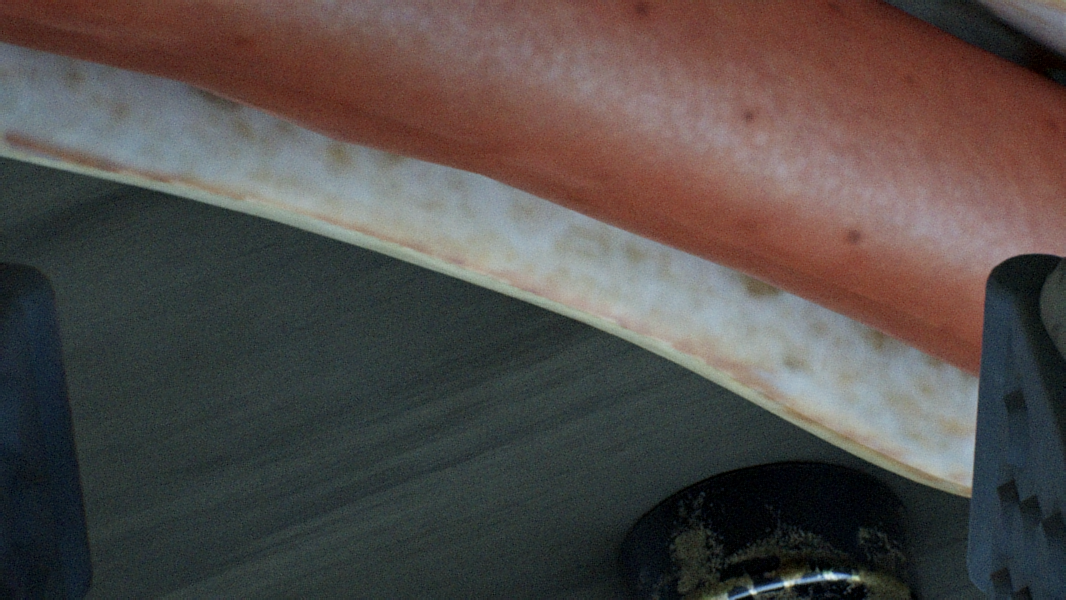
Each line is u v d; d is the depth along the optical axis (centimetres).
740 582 22.3
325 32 13.0
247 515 22.3
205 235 19.3
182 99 14.5
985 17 17.4
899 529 23.3
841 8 14.8
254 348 20.5
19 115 13.9
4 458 9.3
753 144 14.3
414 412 21.5
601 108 13.8
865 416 16.8
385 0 13.1
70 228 19.0
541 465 22.4
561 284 15.7
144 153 14.3
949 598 25.3
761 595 22.3
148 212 19.0
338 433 21.5
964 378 17.2
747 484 22.8
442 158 14.0
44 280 9.7
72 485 10.0
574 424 22.0
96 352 20.2
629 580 23.3
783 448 22.8
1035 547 8.8
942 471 17.0
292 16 12.9
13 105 13.9
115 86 14.2
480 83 13.5
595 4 13.7
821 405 16.6
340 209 15.0
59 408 9.8
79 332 19.9
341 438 21.6
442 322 20.6
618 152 14.0
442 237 15.3
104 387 20.5
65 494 10.0
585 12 13.7
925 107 14.8
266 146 14.7
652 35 13.9
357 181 15.0
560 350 21.1
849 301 15.3
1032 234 15.2
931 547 24.5
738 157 14.3
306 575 23.1
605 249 15.9
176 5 12.6
